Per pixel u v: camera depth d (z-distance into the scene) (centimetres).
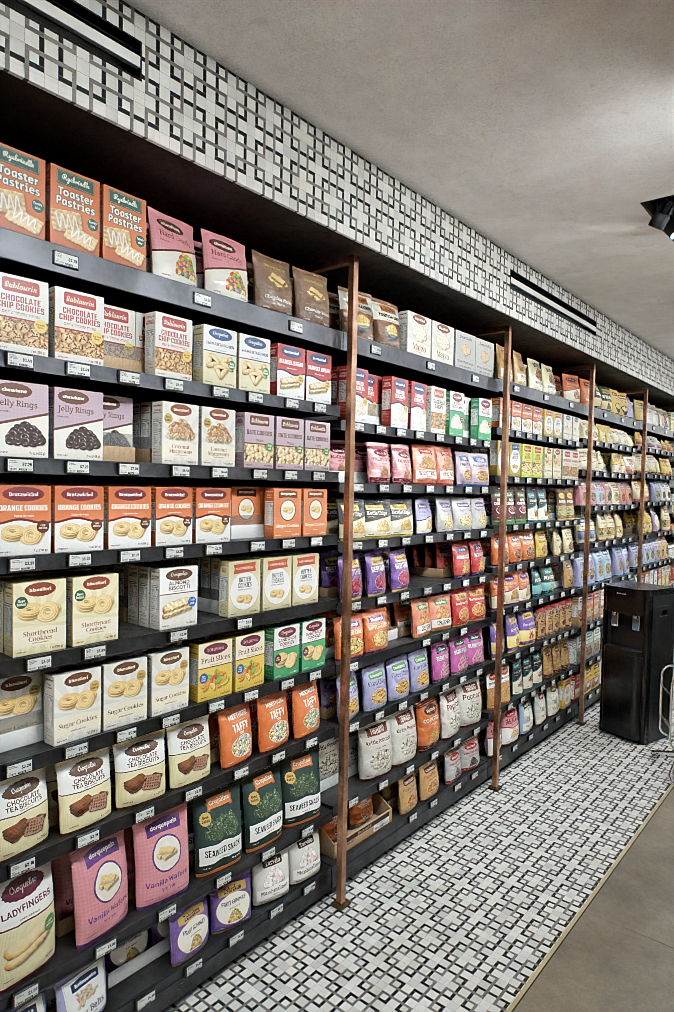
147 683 193.9
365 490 267.3
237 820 221.4
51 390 167.9
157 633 192.0
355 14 160.7
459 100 195.4
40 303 163.0
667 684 436.9
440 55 175.3
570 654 470.3
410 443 332.3
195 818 212.5
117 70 157.1
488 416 349.1
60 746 170.5
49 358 164.2
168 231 192.6
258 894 232.6
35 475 205.1
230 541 212.7
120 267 178.0
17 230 158.3
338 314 268.5
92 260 171.7
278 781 238.9
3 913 163.0
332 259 258.8
